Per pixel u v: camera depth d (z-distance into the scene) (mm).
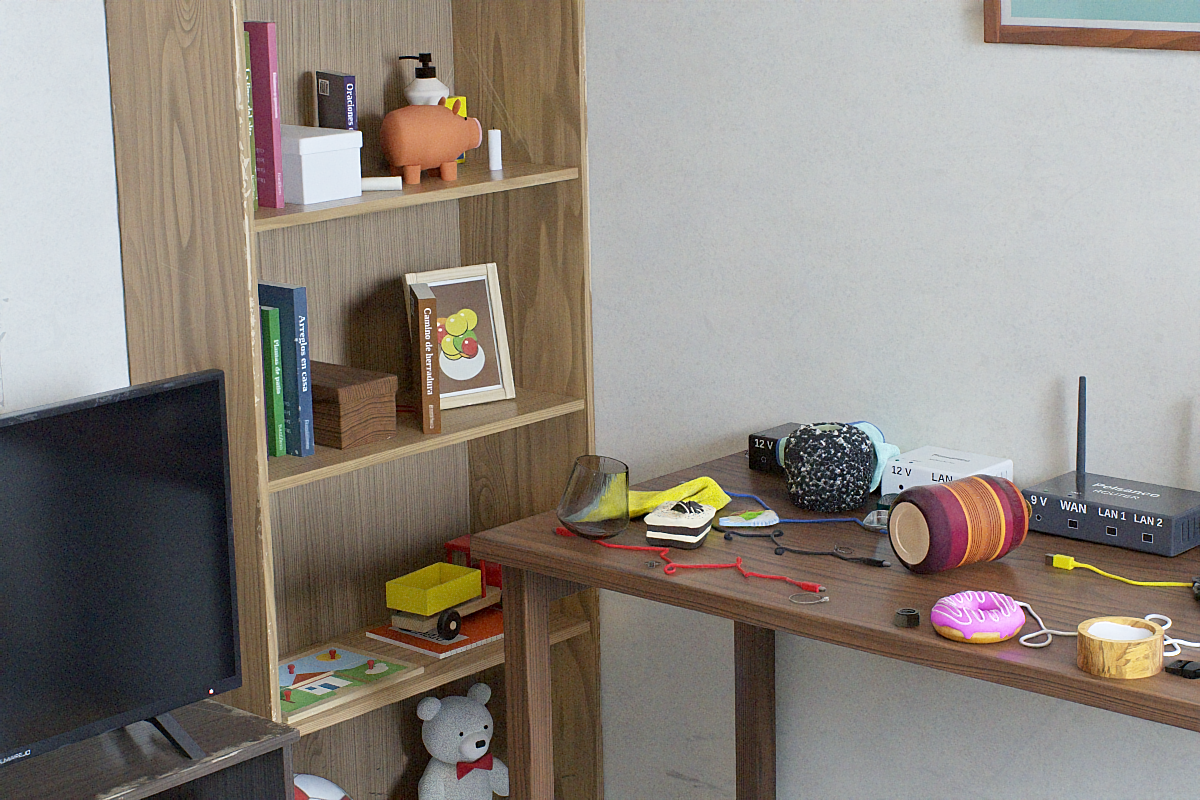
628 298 3708
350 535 3804
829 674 3575
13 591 2958
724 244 3564
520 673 3204
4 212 3268
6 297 3287
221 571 3199
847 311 3436
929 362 3358
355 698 3524
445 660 3681
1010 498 2965
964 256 3289
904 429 3407
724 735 3735
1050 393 3237
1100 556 3021
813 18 3386
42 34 3276
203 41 3214
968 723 3423
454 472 3958
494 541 3153
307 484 3724
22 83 3263
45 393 3354
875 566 3001
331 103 3547
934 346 3348
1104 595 2865
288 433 3460
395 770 3945
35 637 2991
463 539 3856
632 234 3680
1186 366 3095
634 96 3629
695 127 3561
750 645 3566
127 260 3407
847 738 3574
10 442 2928
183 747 3122
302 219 3304
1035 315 3231
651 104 3610
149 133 3324
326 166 3393
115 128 3372
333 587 3792
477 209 3860
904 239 3350
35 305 3324
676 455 3699
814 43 3393
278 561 3700
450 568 3827
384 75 3734
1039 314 3227
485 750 3853
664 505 3146
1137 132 3083
